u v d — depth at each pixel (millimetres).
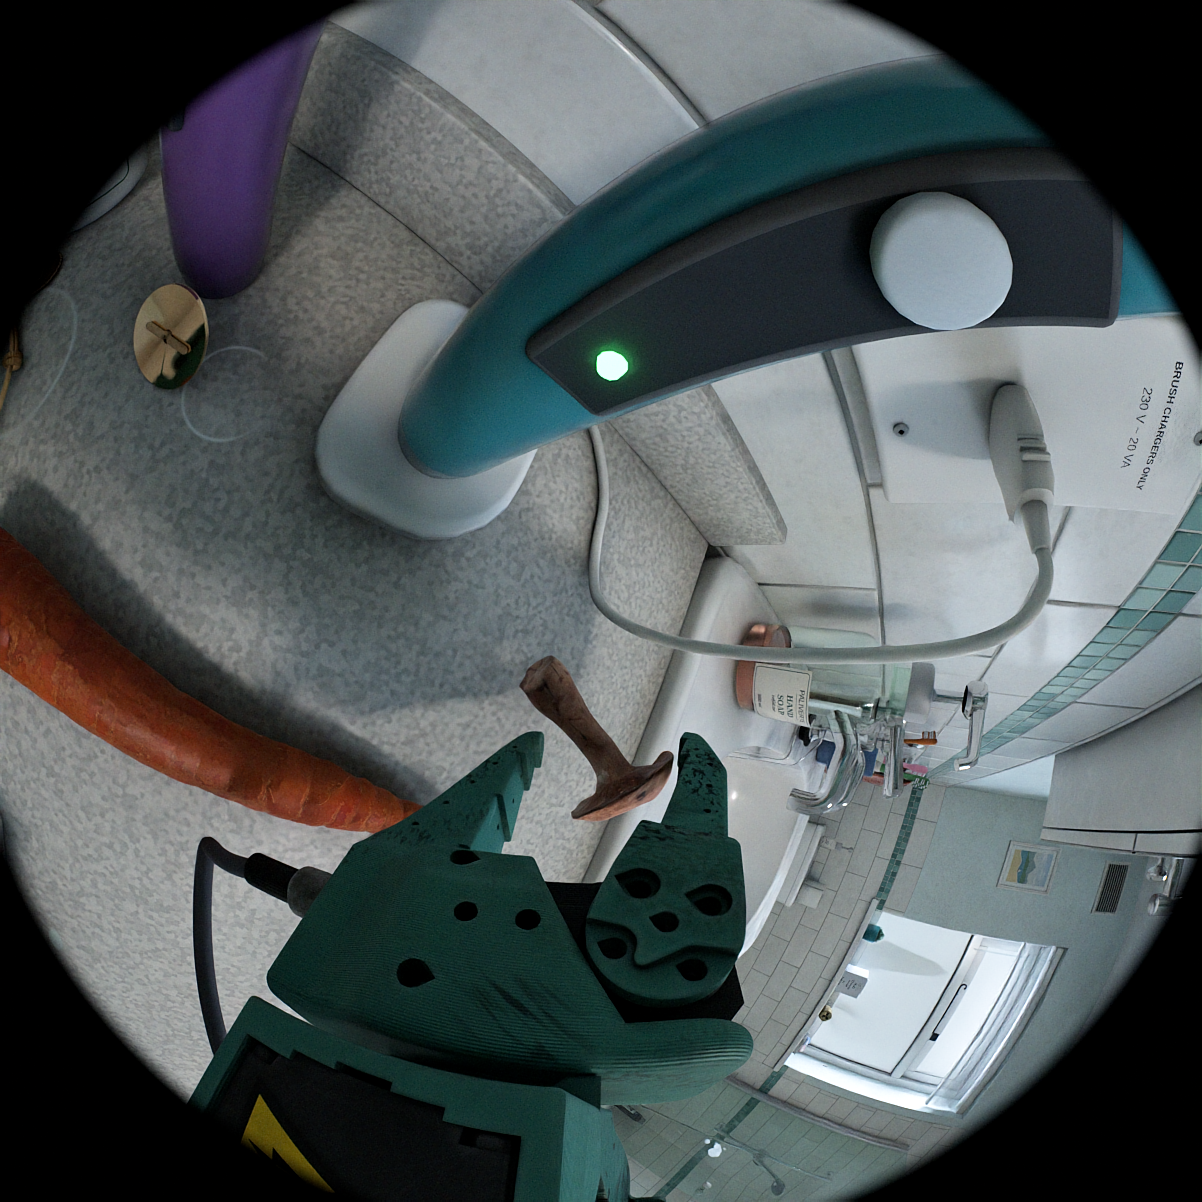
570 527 151
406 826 63
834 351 96
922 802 1098
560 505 147
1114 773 140
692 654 205
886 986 830
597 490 160
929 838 1002
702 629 209
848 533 177
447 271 99
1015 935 517
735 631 252
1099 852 409
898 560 174
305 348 74
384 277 85
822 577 227
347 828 80
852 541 181
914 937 895
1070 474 62
